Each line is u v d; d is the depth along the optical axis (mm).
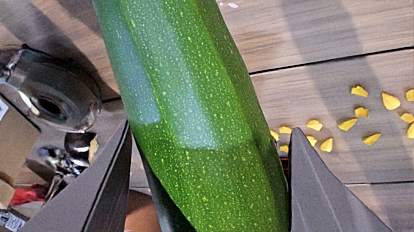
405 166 278
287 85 244
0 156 348
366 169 295
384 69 210
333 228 103
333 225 103
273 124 281
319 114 258
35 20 256
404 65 204
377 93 227
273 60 229
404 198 315
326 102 246
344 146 279
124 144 133
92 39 257
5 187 344
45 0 237
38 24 258
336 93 237
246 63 238
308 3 190
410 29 184
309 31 205
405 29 185
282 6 196
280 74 238
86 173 115
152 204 454
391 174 292
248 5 202
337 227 102
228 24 216
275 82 245
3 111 353
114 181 122
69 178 492
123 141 132
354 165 295
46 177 518
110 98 315
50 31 261
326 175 121
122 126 139
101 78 291
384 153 272
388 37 192
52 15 247
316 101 248
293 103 256
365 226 101
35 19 255
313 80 234
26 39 276
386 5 177
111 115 332
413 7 173
